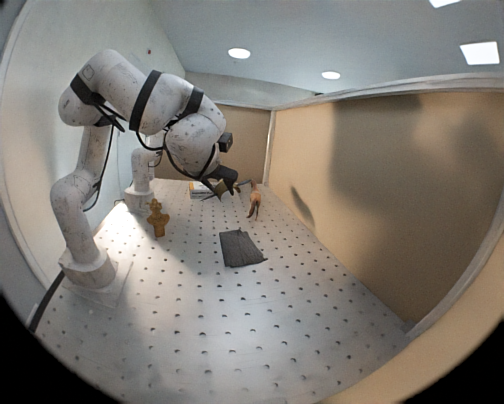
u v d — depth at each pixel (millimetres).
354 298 298
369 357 98
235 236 590
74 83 161
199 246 505
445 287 122
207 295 308
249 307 289
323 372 93
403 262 257
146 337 132
